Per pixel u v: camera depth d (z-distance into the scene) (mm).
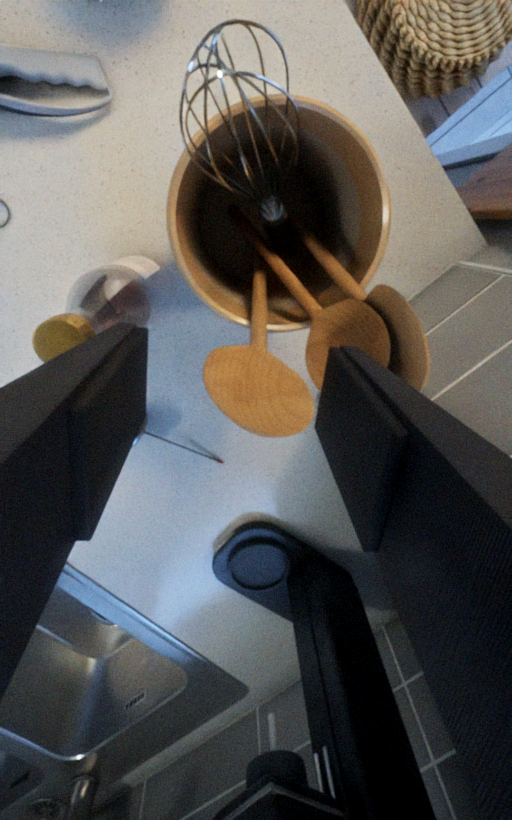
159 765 859
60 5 418
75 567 664
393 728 488
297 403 218
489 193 582
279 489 647
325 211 474
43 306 519
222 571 668
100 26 427
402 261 540
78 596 682
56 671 917
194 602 712
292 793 363
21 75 422
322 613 577
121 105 453
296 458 630
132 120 458
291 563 675
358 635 587
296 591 641
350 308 277
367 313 262
